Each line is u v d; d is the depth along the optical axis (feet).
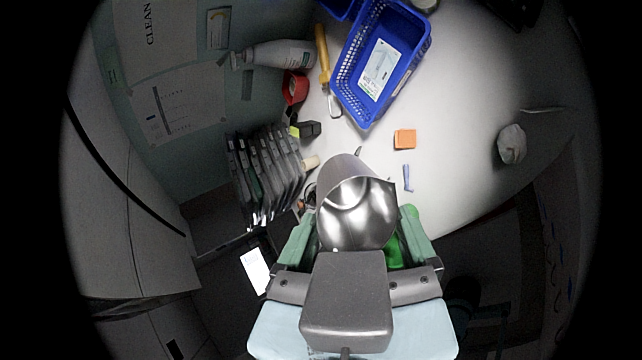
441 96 0.670
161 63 0.550
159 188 1.161
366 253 0.205
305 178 1.883
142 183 0.766
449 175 0.743
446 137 0.710
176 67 0.686
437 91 0.679
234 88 1.273
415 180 0.928
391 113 0.938
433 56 0.629
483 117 0.519
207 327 3.988
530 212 1.392
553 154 0.199
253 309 5.672
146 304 0.572
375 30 0.808
